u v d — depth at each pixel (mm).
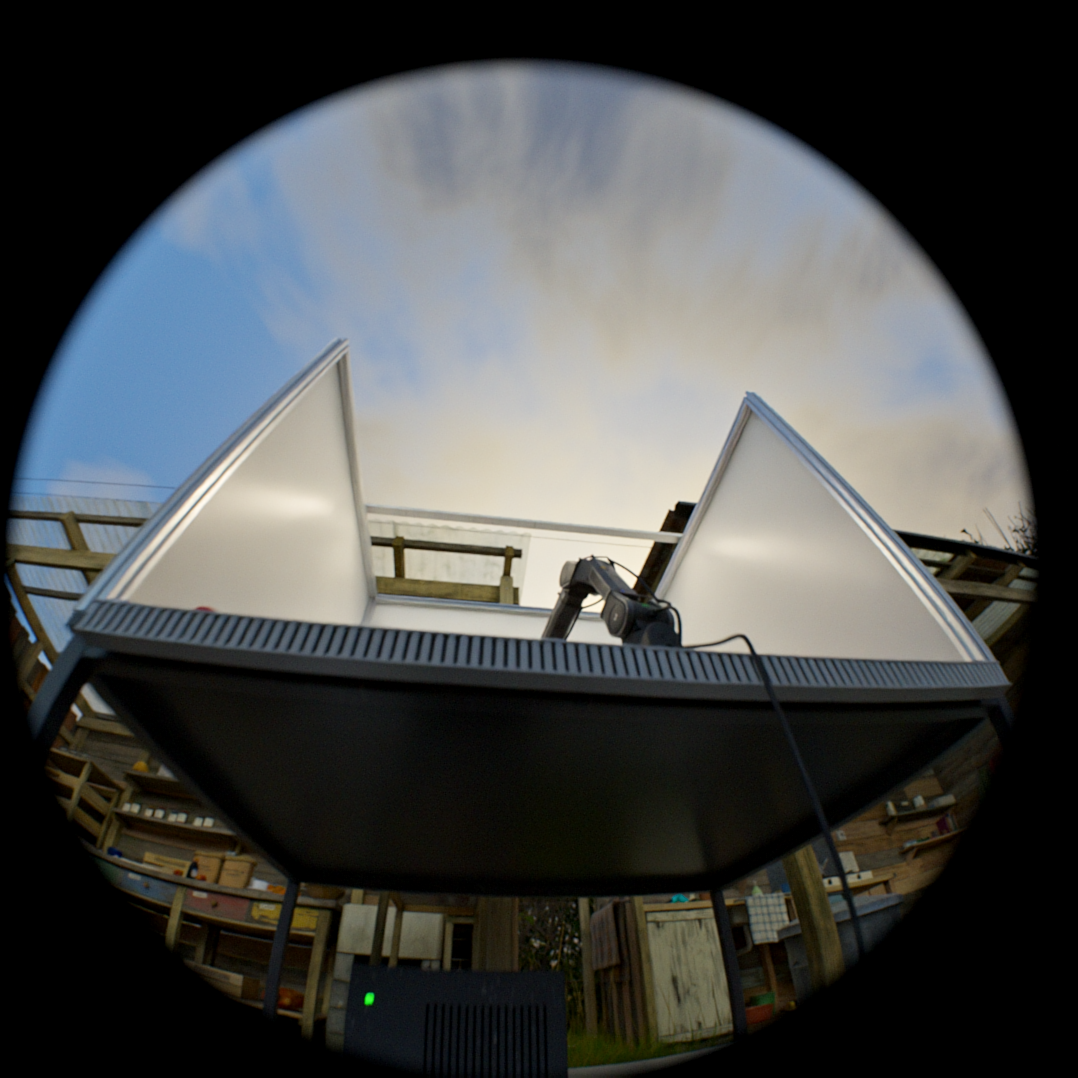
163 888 2198
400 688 452
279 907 2281
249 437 769
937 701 520
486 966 1246
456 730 567
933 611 683
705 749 615
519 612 1987
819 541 1028
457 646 454
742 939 2818
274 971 938
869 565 870
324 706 527
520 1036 475
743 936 2833
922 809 3413
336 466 1348
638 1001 2059
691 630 1650
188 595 677
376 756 619
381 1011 477
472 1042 464
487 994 509
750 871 1069
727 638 494
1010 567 2503
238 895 2276
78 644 426
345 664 427
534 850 946
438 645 448
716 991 2164
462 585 2519
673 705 477
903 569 755
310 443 1128
